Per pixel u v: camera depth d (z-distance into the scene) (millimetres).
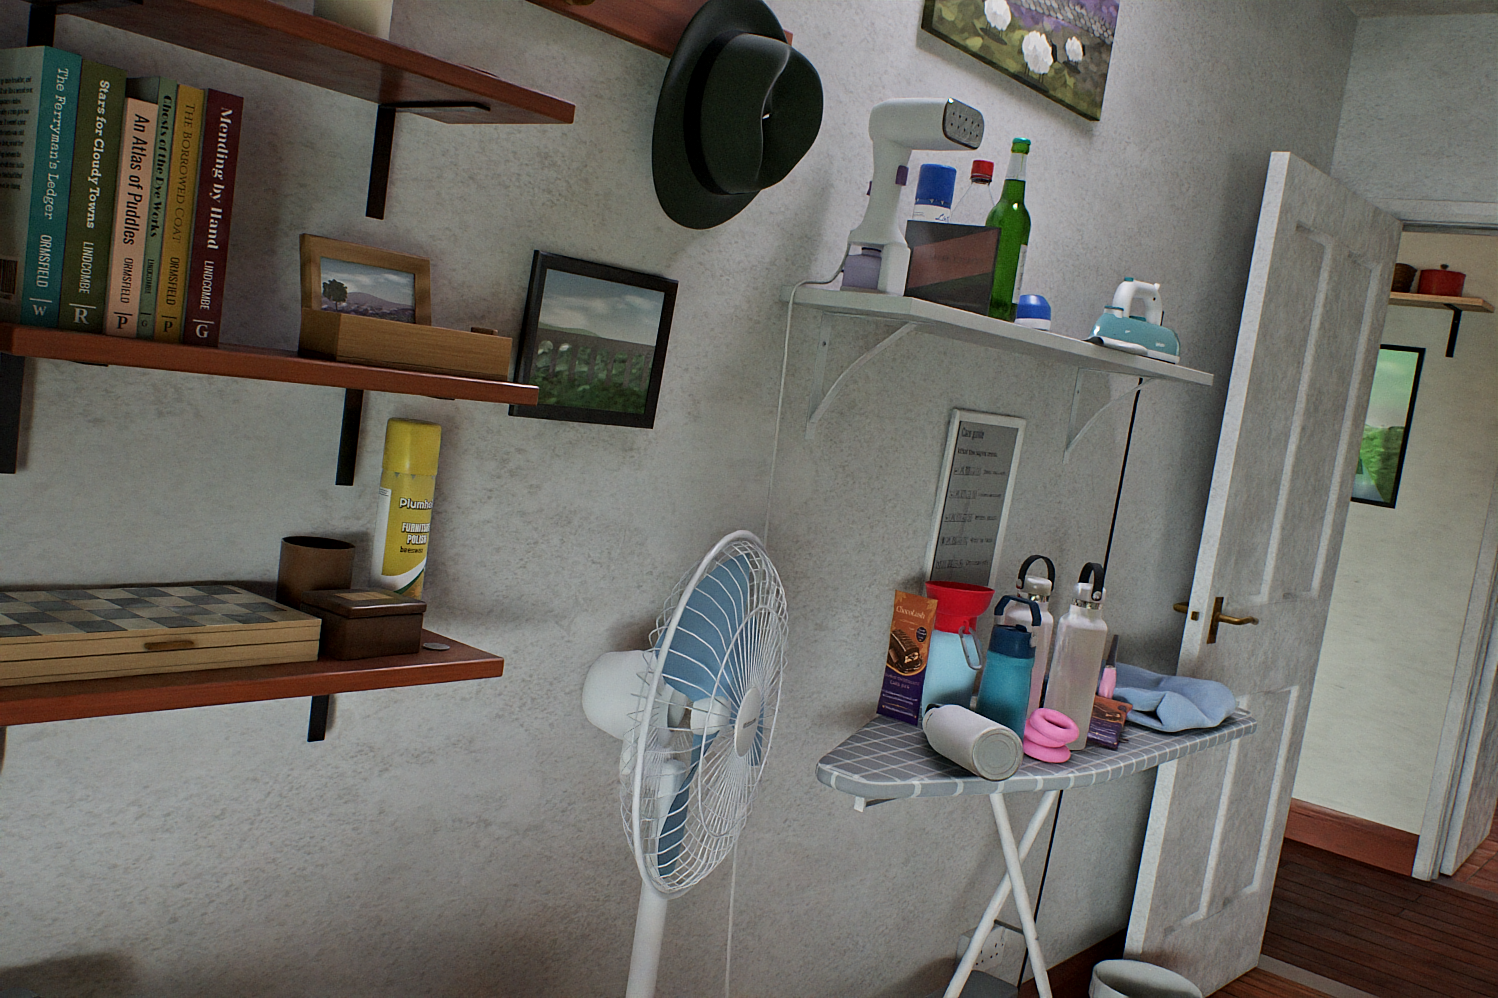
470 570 1601
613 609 1800
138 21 1116
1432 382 4743
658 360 1759
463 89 1217
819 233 1987
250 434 1353
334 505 1443
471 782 1663
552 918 1819
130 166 1048
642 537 1817
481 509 1597
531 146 1555
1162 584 3232
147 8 1058
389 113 1375
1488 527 4619
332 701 1486
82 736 1277
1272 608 3285
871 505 2221
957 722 1874
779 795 2172
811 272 1990
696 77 1663
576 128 1601
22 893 1259
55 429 1207
